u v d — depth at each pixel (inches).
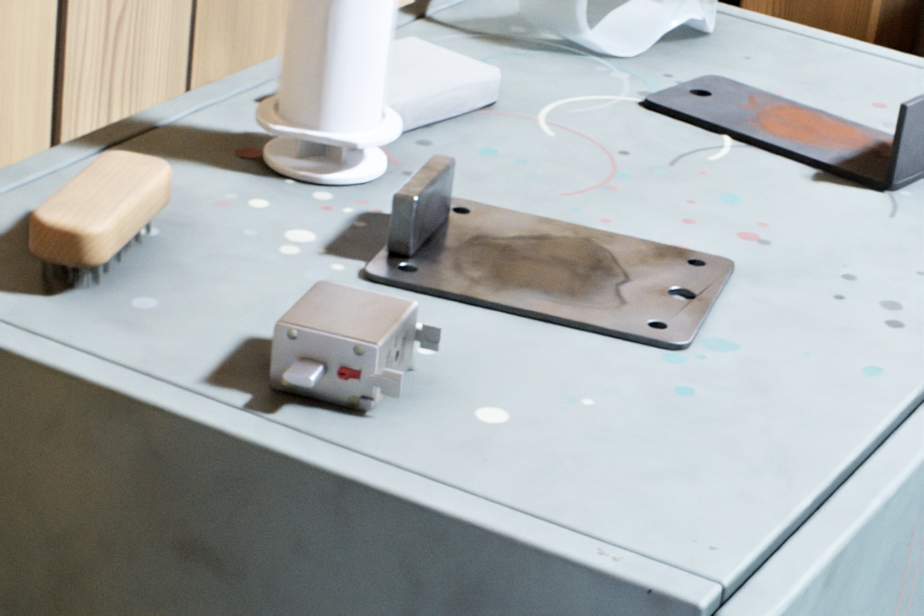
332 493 36.31
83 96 57.57
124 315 39.94
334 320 38.12
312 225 44.50
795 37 59.46
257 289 41.62
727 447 38.75
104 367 38.08
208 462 37.16
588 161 49.55
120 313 39.99
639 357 41.34
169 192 42.71
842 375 41.87
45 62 55.87
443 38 55.50
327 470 36.23
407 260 43.27
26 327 39.04
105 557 38.80
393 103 48.81
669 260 45.00
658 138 51.41
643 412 39.46
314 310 38.35
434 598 36.16
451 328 41.32
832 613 37.39
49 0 55.25
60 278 40.88
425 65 50.89
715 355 41.86
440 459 36.99
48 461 38.63
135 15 58.50
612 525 35.90
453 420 38.23
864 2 90.07
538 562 35.11
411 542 35.98
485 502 35.93
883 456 39.48
